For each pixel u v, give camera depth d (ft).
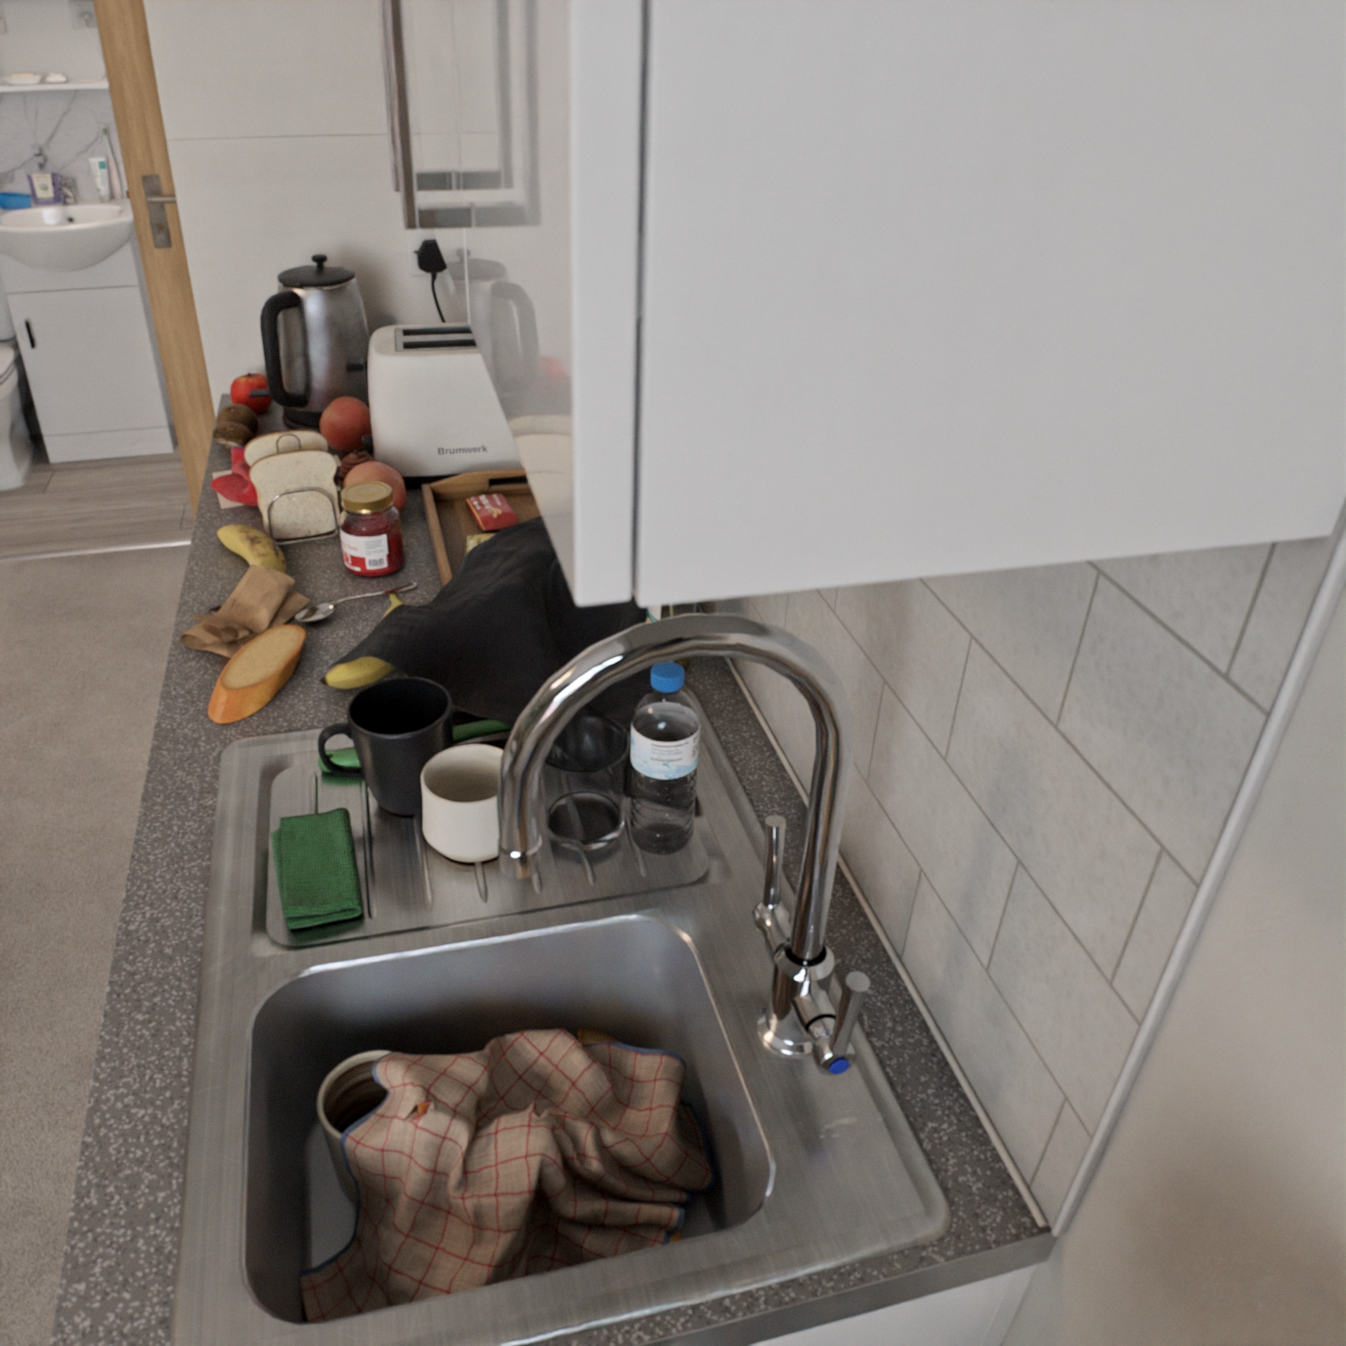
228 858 3.038
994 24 0.928
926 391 1.107
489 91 1.346
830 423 1.099
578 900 2.994
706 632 1.907
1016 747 2.170
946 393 1.115
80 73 11.157
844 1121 2.431
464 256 1.875
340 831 3.104
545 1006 2.997
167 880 2.971
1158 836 1.773
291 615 4.110
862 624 2.824
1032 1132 2.267
